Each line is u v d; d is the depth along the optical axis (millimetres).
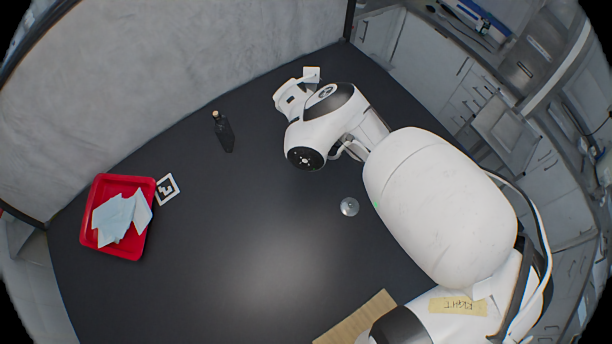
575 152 956
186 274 754
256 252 796
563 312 690
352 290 748
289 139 452
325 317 712
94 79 592
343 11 1061
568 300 719
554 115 1033
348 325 690
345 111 411
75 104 592
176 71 809
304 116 448
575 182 948
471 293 160
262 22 871
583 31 425
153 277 741
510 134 1032
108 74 618
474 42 1270
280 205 863
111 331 632
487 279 155
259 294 739
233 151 947
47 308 787
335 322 705
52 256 718
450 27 1316
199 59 842
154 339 646
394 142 242
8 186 476
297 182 899
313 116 434
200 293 731
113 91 678
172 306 704
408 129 251
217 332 679
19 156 484
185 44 749
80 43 465
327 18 1052
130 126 846
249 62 1013
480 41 1286
